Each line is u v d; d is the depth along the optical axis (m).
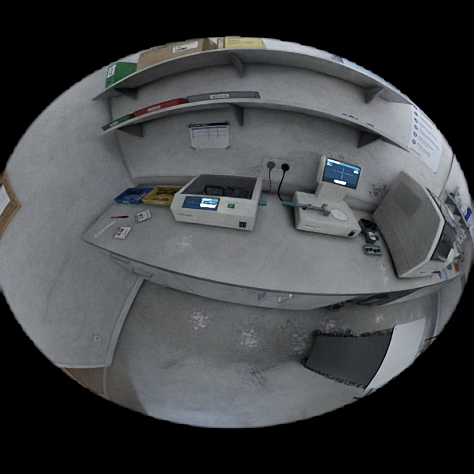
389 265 0.424
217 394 0.408
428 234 0.214
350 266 0.451
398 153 0.316
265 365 0.683
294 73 0.177
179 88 0.323
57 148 0.226
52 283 0.342
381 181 0.518
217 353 0.791
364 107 0.208
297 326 0.949
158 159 0.751
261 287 0.420
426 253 0.213
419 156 0.217
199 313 1.072
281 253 0.511
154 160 0.759
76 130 0.265
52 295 0.312
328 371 0.326
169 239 0.561
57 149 0.230
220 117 0.488
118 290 0.936
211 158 0.709
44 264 0.312
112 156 0.651
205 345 0.847
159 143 0.647
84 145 0.396
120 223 0.639
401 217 0.396
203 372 0.626
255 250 0.523
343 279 0.415
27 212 0.189
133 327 0.888
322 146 0.506
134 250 0.518
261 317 1.043
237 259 0.496
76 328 0.381
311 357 0.609
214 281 0.450
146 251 0.517
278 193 0.781
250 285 0.426
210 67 0.196
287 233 0.581
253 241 0.553
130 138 0.607
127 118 0.348
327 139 0.464
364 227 0.540
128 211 0.711
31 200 0.201
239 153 0.656
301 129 0.464
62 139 0.218
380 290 0.350
